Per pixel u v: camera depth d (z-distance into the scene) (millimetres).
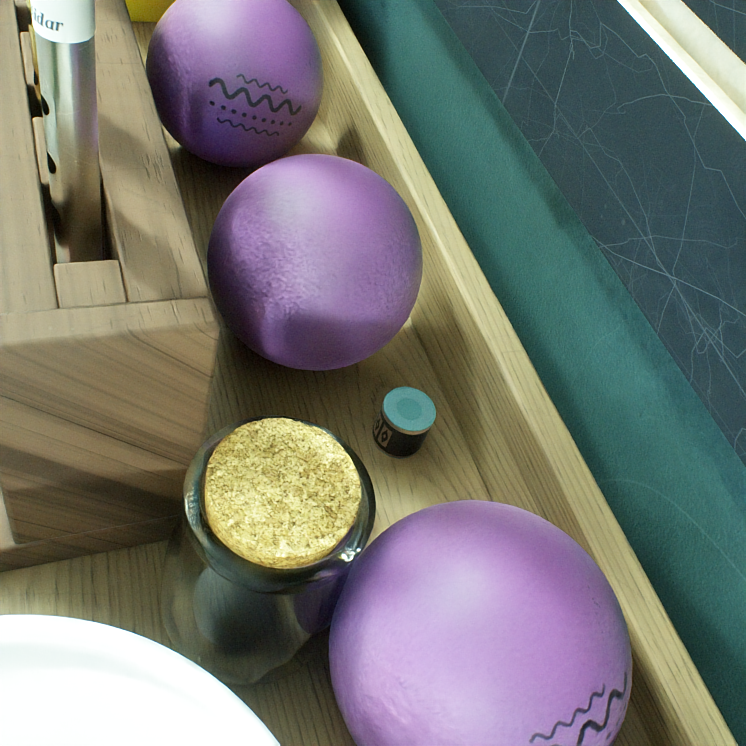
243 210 300
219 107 372
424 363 372
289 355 313
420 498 325
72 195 213
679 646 252
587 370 318
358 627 219
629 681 220
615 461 308
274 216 293
